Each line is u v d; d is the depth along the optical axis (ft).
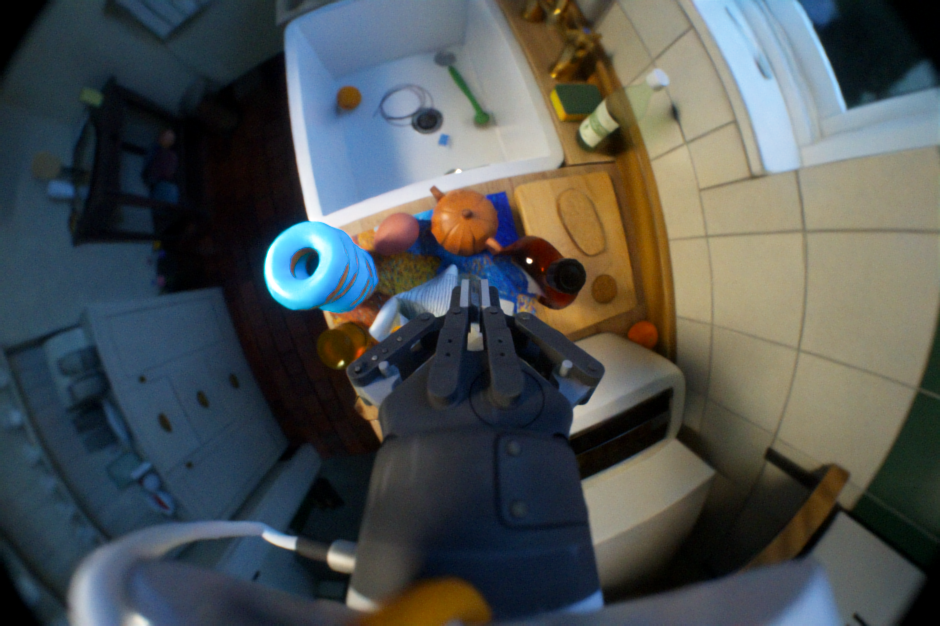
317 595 5.495
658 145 0.960
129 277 2.294
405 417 0.294
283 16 0.793
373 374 0.361
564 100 1.049
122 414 1.360
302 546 0.171
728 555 0.737
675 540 0.853
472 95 1.669
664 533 0.798
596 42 0.882
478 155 1.892
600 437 0.909
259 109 3.156
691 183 0.870
